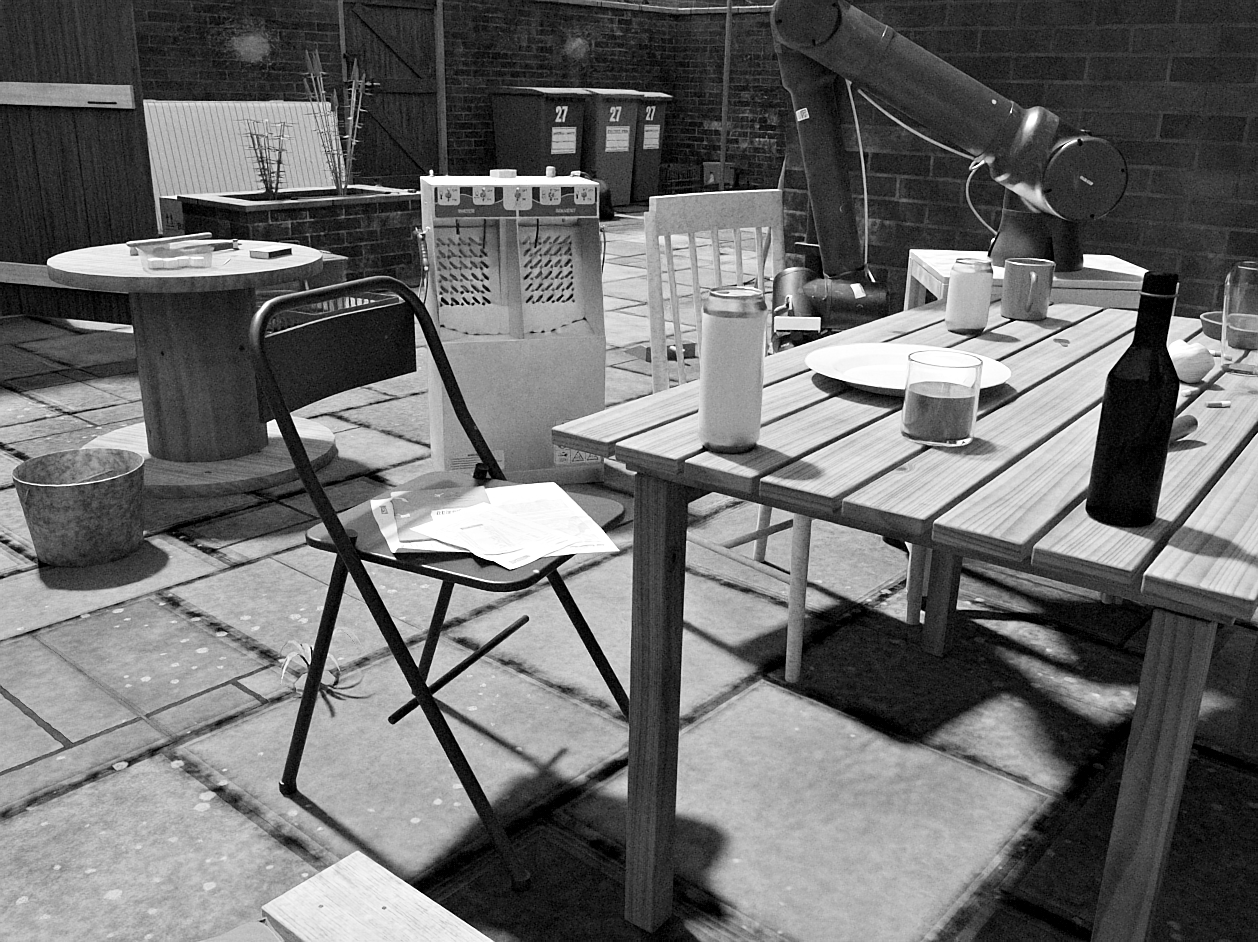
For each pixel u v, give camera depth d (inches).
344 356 69.32
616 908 61.87
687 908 62.01
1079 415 54.64
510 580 59.46
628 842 59.27
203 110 315.59
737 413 46.07
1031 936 60.53
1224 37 118.63
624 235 339.89
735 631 93.71
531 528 66.26
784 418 52.19
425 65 380.05
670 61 469.57
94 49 181.25
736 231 94.98
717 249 93.59
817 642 92.50
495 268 126.80
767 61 443.97
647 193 440.04
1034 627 95.71
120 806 69.44
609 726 79.37
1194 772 75.62
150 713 79.64
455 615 95.36
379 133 372.41
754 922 61.07
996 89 135.18
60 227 194.13
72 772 72.71
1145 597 40.27
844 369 60.25
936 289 93.03
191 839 66.59
